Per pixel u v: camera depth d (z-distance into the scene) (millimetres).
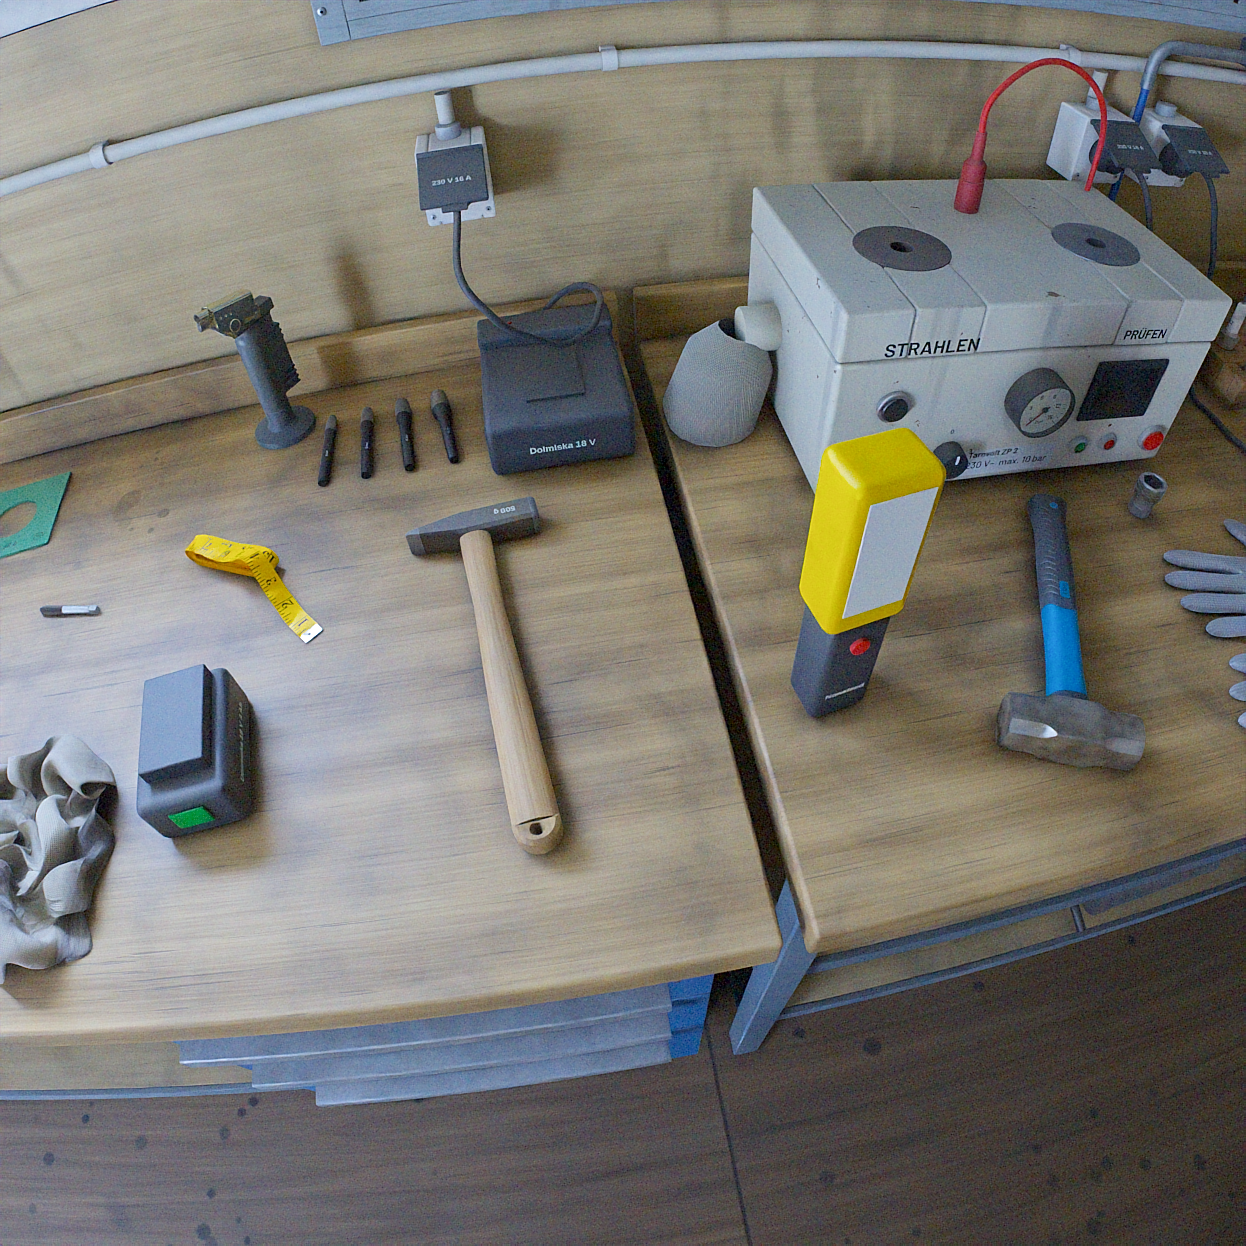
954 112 744
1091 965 1254
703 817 540
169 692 547
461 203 648
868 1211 1054
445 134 671
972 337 584
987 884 497
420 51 633
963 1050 1191
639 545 696
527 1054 760
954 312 564
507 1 599
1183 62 691
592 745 578
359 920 503
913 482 404
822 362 620
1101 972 1244
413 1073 753
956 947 1129
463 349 864
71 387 821
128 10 543
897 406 620
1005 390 632
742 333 716
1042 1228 1009
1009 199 688
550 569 684
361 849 535
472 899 511
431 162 656
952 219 656
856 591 461
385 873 523
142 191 674
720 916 497
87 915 505
